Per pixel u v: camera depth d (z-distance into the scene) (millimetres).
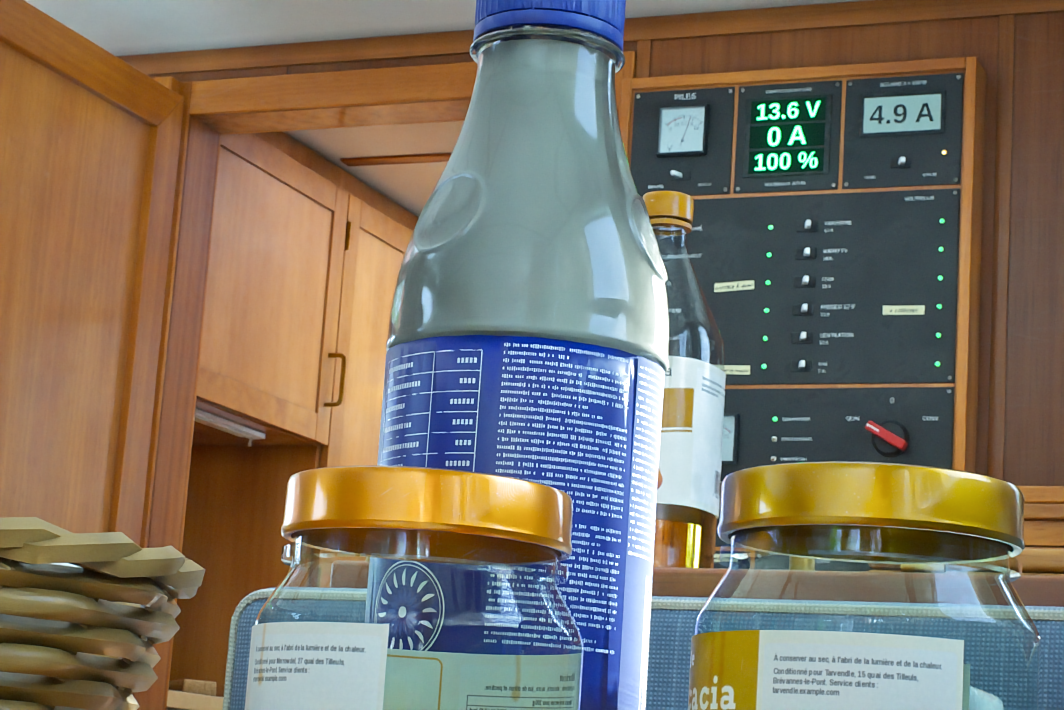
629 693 569
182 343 3909
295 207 4416
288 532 502
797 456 3336
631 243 587
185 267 3922
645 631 581
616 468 572
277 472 4538
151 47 3966
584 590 561
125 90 3732
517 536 488
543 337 568
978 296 3346
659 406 593
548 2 602
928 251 3327
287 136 4421
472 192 586
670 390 1368
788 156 3436
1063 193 3346
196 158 3961
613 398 573
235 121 3958
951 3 3466
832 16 3533
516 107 596
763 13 3578
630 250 585
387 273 4794
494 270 572
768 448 3355
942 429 3264
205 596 4540
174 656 4538
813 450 3329
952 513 476
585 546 563
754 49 3577
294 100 3862
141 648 538
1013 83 3409
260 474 4552
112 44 3963
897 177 3368
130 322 3763
